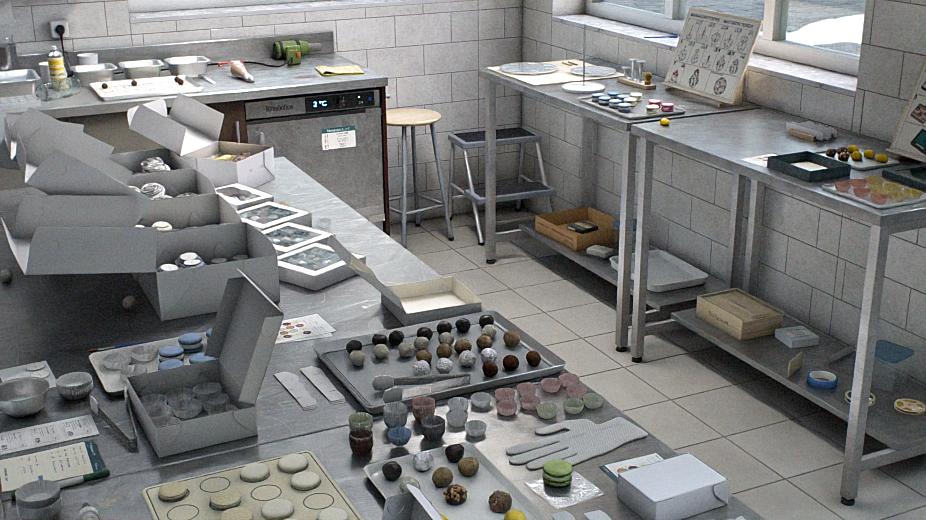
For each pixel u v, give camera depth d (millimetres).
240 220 2724
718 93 4365
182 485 1764
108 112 4482
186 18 5189
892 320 3900
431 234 5797
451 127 5929
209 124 3466
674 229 4976
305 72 5047
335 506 1725
